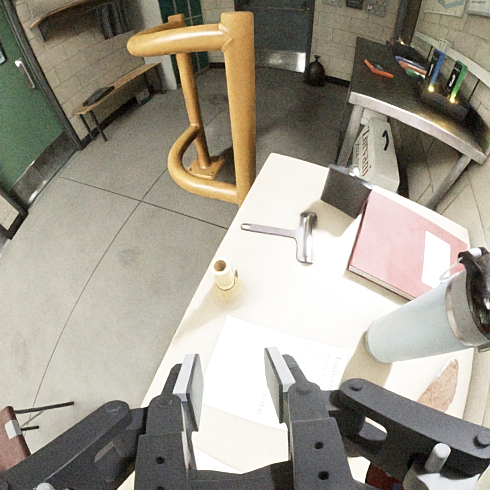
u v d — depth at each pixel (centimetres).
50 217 151.6
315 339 34.0
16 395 82.4
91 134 194.0
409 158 96.2
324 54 208.8
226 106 206.8
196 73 259.2
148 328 107.8
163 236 133.5
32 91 112.5
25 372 91.3
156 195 150.1
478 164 38.5
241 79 48.5
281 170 51.6
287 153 163.7
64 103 148.4
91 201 154.2
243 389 30.6
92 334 106.0
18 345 99.7
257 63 267.6
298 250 41.1
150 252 128.8
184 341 34.9
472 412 21.1
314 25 177.8
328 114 194.5
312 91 223.1
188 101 108.0
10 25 50.5
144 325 108.6
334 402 6.5
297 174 50.8
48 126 148.7
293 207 46.2
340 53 198.2
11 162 125.4
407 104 42.4
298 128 180.9
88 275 123.5
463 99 38.3
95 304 114.4
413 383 28.3
